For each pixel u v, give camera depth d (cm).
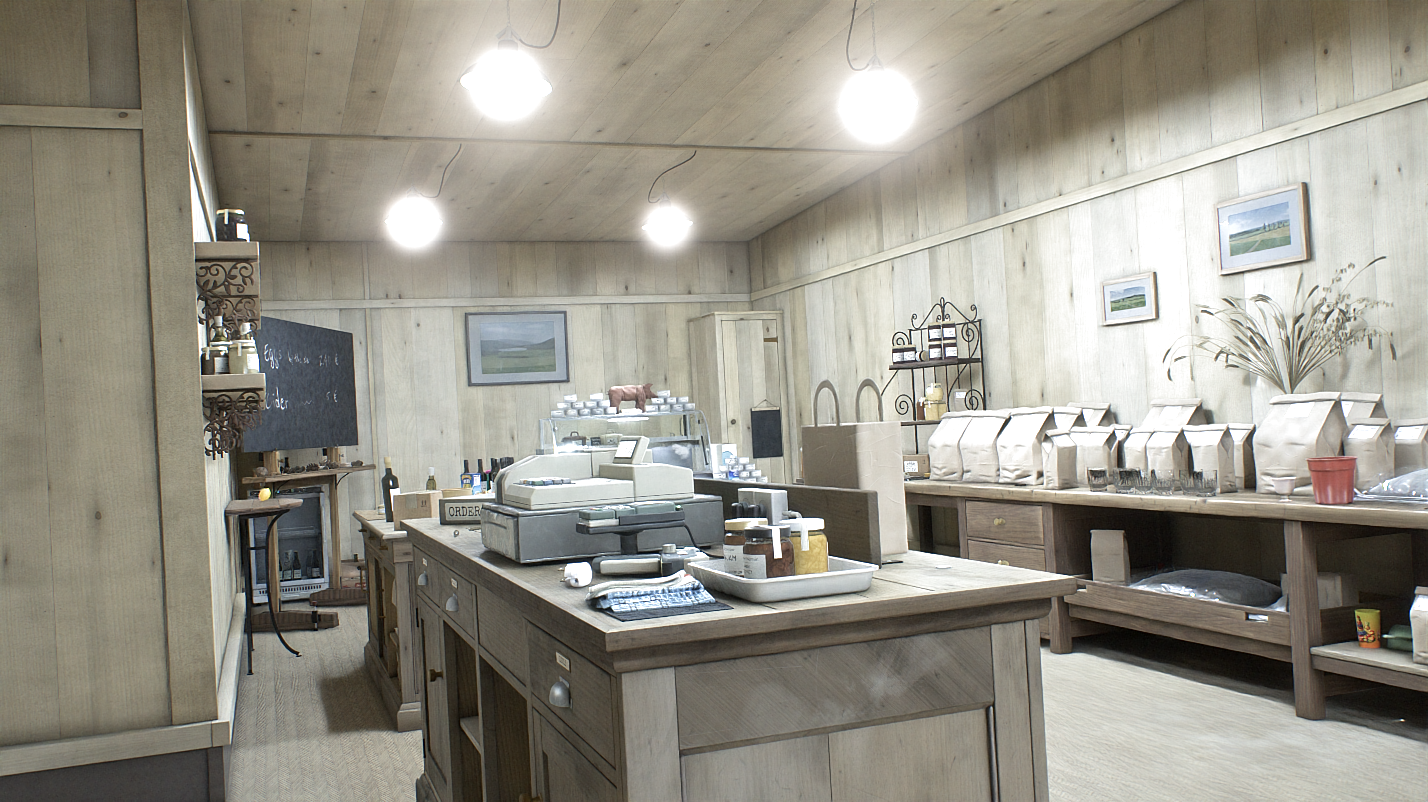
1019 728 180.2
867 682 171.7
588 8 531.5
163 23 402.3
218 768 397.9
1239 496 474.5
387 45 557.6
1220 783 365.3
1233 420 557.5
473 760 326.0
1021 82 682.7
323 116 653.3
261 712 536.7
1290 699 459.6
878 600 167.7
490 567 234.9
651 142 749.9
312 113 647.0
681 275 1070.7
